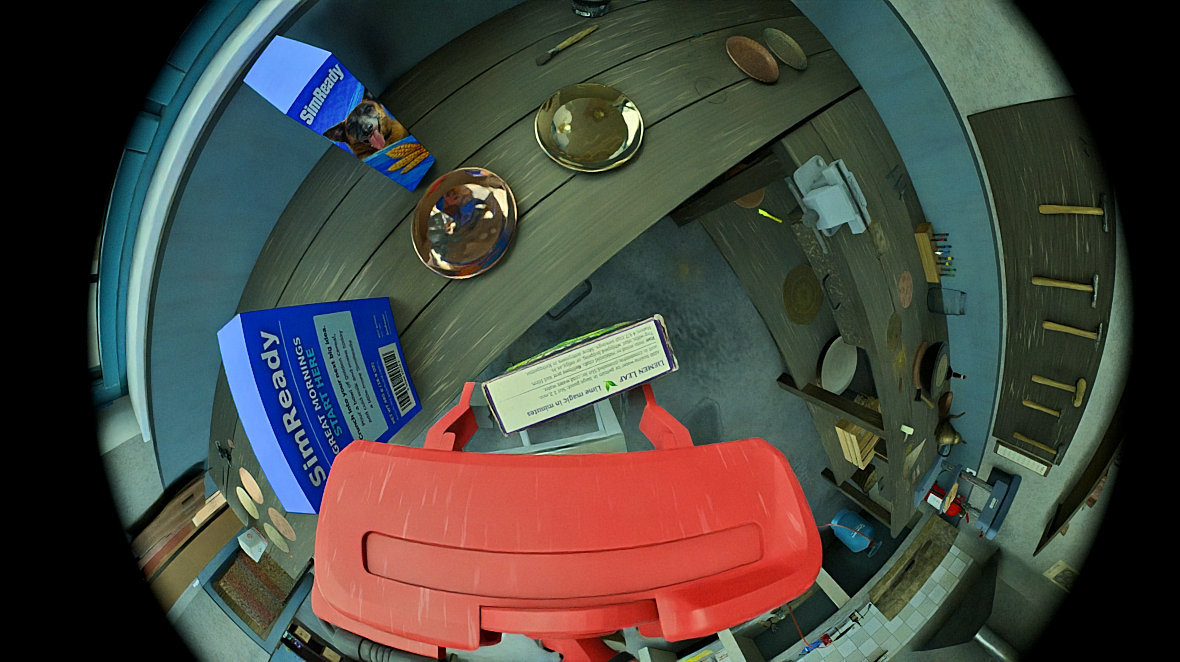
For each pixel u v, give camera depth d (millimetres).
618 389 130
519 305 468
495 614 53
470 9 298
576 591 69
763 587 62
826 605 1573
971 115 214
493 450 1357
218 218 171
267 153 208
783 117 483
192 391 219
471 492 87
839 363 1319
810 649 1155
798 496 93
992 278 427
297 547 442
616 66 421
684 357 1436
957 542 904
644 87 433
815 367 1339
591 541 81
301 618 1287
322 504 64
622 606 58
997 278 403
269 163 227
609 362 130
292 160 277
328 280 393
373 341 361
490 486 91
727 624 53
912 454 810
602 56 408
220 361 327
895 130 516
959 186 409
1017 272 297
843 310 697
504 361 1300
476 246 437
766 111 475
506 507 86
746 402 1546
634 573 76
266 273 348
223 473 344
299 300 382
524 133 418
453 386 469
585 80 416
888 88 423
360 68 251
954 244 546
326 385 241
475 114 396
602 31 395
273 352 165
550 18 370
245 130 129
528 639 1681
